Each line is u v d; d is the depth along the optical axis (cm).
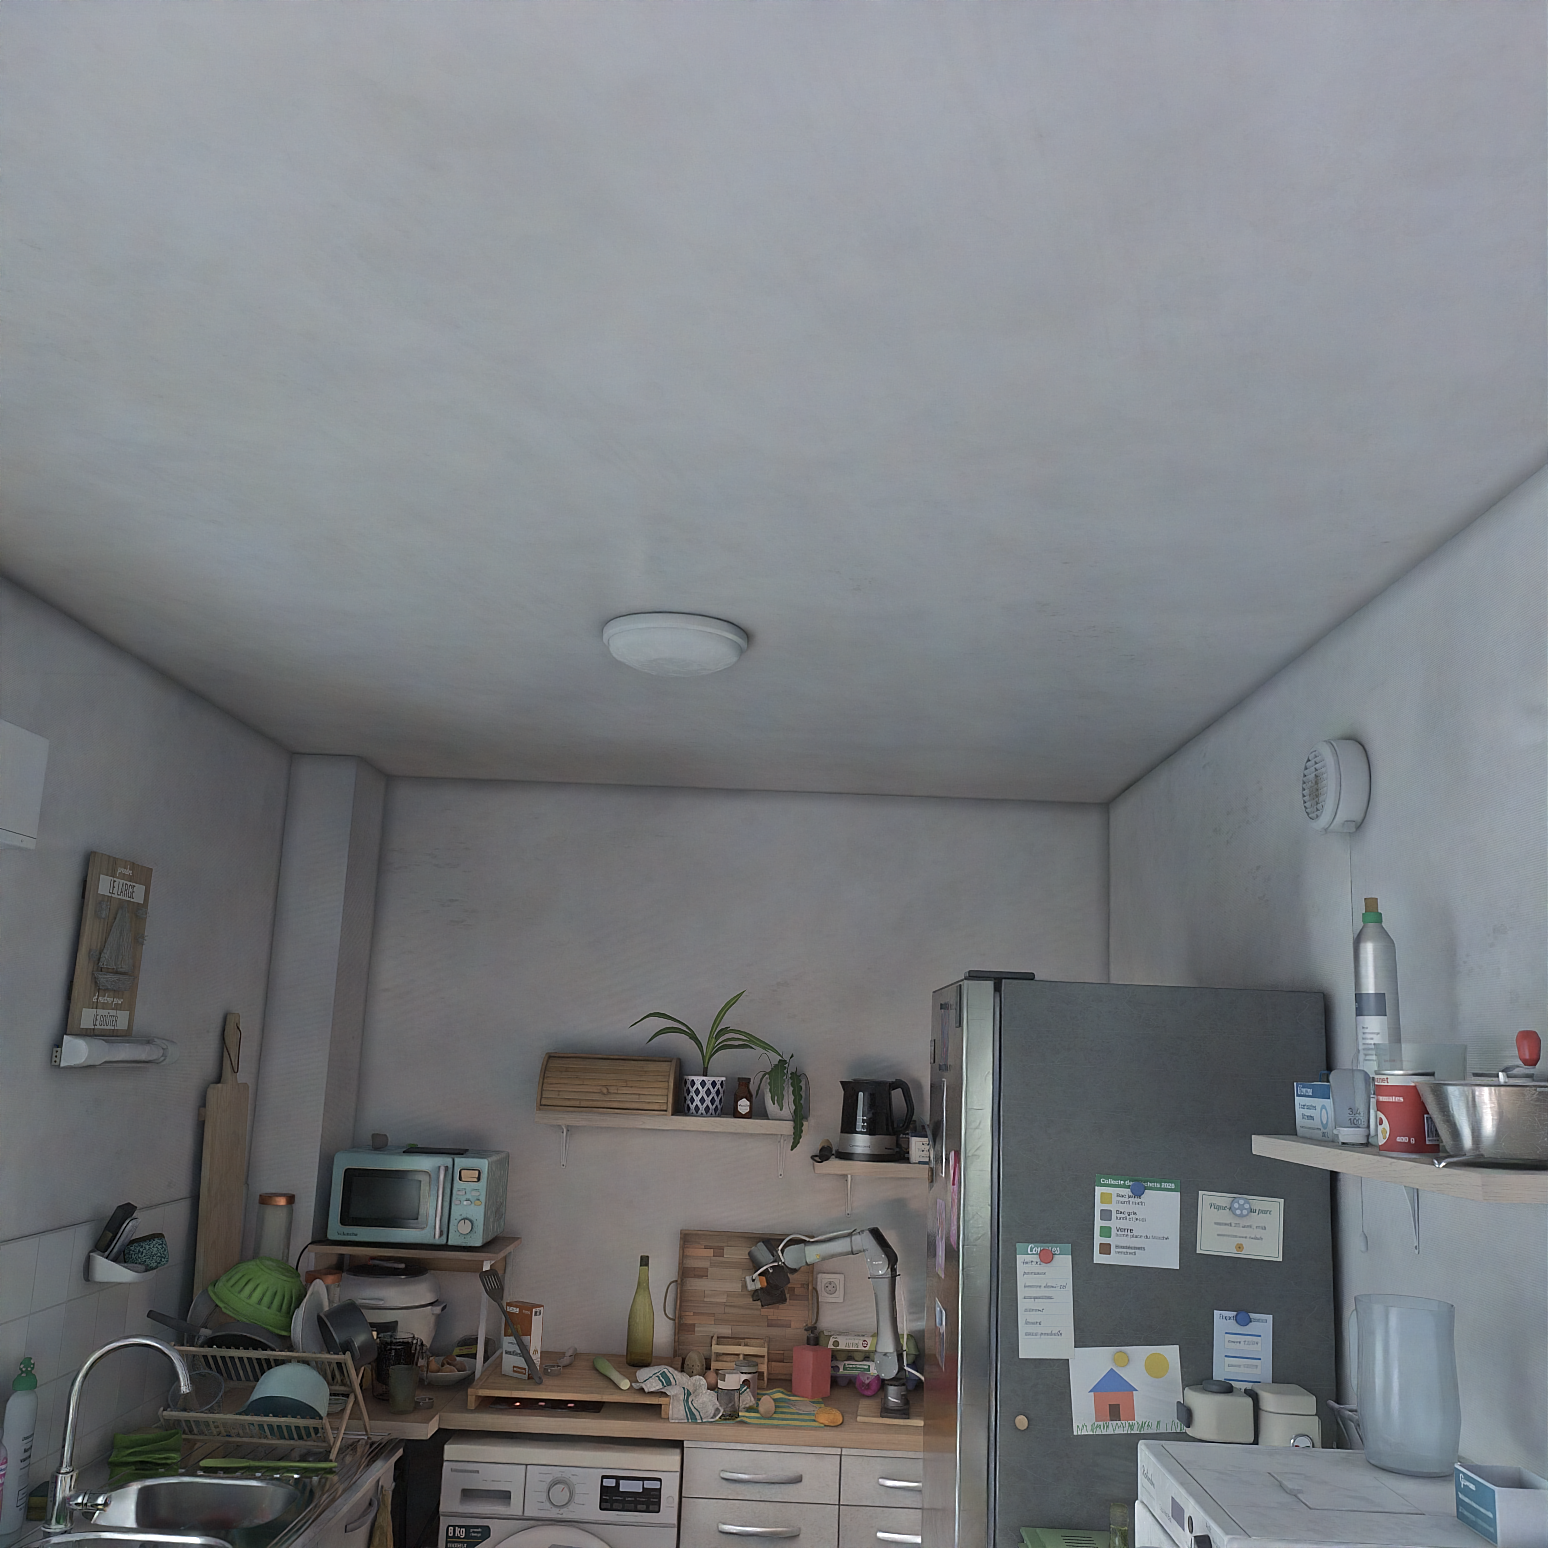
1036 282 155.7
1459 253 146.8
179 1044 362.0
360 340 175.1
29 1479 295.3
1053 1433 250.2
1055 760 398.5
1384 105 125.0
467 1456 365.7
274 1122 414.2
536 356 177.2
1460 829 216.8
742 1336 429.4
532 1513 363.2
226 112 132.7
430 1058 449.4
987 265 152.8
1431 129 127.9
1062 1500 248.2
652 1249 437.8
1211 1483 174.7
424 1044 450.3
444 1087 447.7
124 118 134.2
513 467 211.7
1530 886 195.6
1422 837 229.7
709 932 455.4
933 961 452.7
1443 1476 182.2
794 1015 450.2
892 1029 448.9
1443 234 143.7
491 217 147.8
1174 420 187.3
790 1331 429.7
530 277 159.0
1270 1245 255.4
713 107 129.1
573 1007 451.7
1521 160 131.7
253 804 405.3
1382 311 158.5
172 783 352.1
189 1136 370.3
